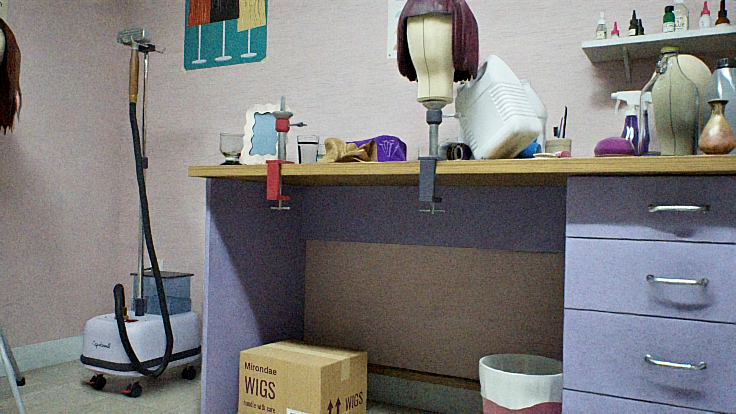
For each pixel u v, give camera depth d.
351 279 2.461
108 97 3.051
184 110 2.915
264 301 2.324
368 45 2.440
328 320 2.510
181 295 2.905
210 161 2.831
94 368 2.363
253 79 2.717
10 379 2.019
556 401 1.684
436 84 1.577
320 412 1.944
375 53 2.424
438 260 2.283
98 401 2.291
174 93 2.948
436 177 1.615
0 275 2.594
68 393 2.380
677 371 1.380
